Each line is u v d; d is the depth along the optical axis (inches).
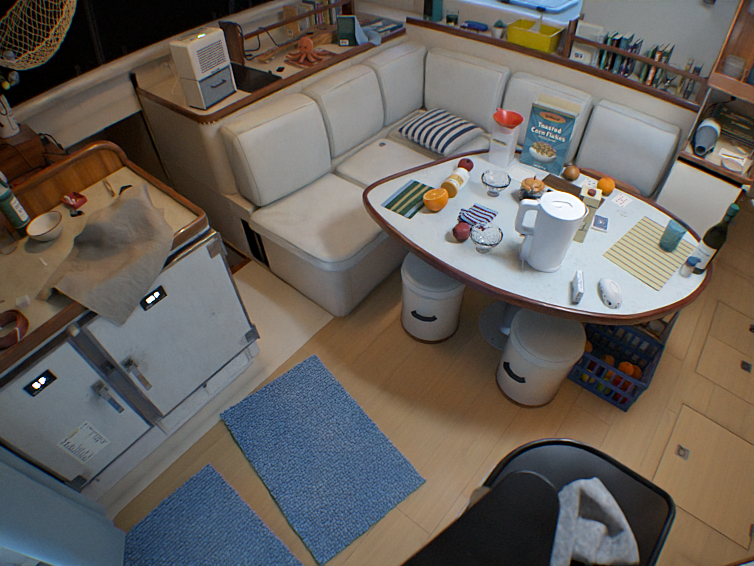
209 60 76.37
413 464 71.15
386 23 106.46
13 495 39.90
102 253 52.68
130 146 112.99
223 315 65.72
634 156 83.75
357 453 71.84
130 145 112.49
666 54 74.77
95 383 52.05
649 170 83.19
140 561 60.59
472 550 25.23
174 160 98.37
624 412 75.48
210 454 72.64
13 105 69.95
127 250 52.82
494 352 84.75
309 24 107.64
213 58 76.95
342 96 90.89
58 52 69.85
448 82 102.52
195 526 64.34
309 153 86.49
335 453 72.08
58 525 45.74
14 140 66.69
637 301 56.34
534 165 76.17
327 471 70.25
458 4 102.48
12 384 42.88
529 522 26.13
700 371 80.06
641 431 72.94
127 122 103.45
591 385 79.08
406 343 86.64
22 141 66.33
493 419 75.83
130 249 52.76
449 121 100.04
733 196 62.49
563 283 58.69
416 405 78.04
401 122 110.48
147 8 77.69
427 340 85.49
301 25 107.58
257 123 78.16
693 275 59.16
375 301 93.68
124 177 64.02
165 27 84.40
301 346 86.59
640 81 82.30
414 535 63.92
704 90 72.87
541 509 26.60
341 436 74.14
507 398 77.76
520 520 26.24
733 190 61.96
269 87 84.55
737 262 99.07
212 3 88.89
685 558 58.75
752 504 62.76
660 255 61.71
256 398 78.98
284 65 94.51
